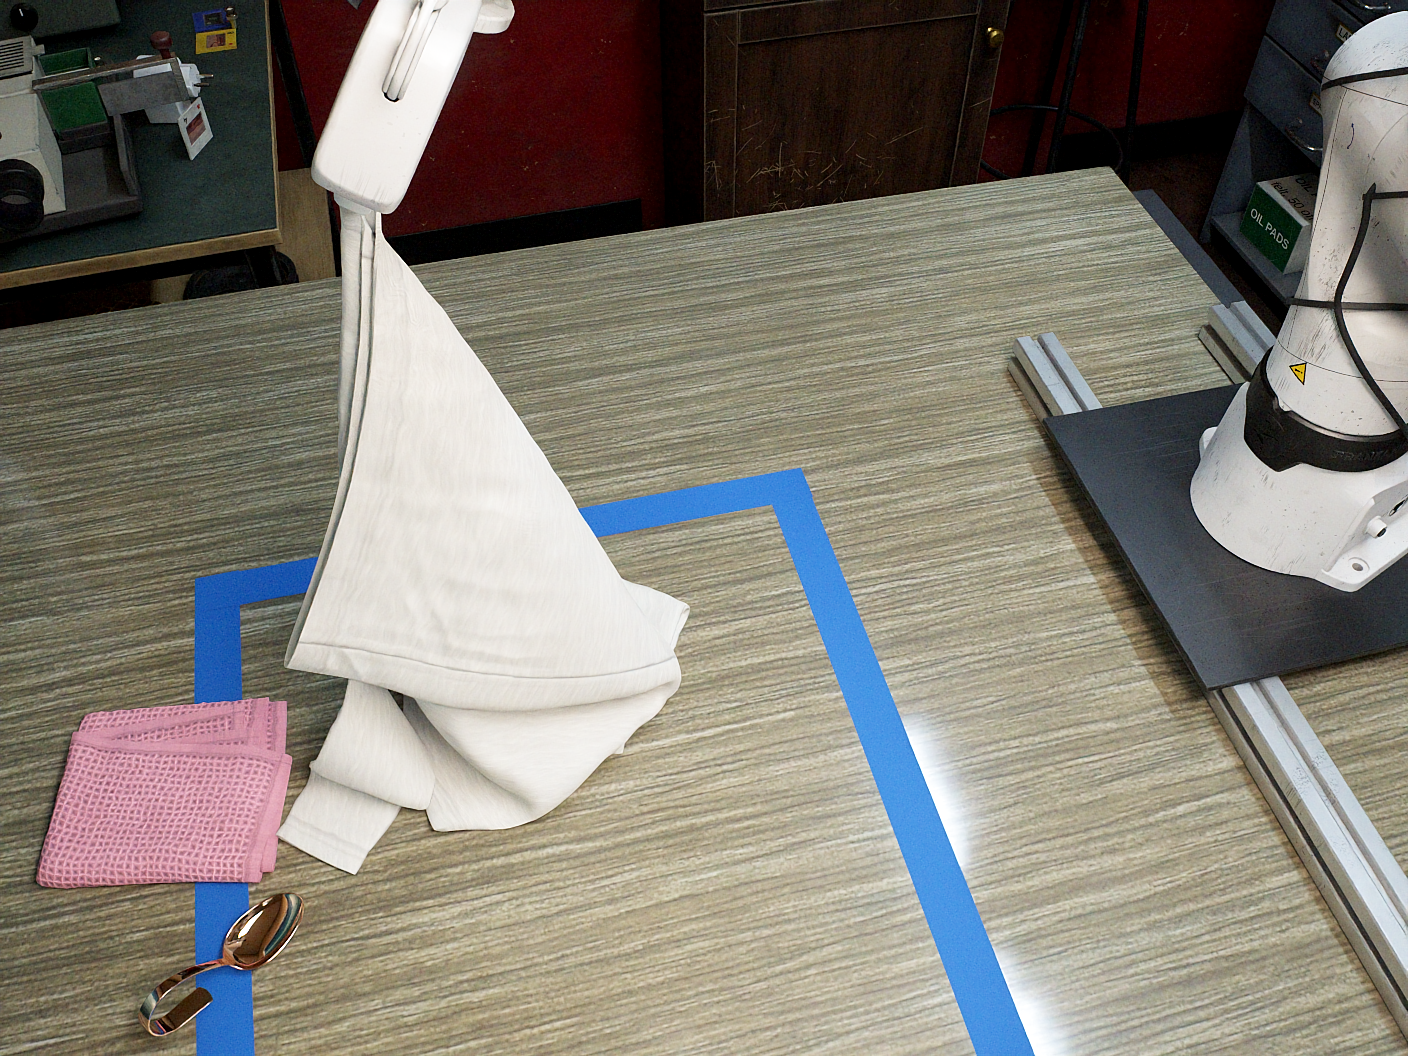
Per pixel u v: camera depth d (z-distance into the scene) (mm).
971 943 826
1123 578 1033
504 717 853
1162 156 2935
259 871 846
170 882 845
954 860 866
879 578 1032
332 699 951
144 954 817
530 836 877
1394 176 745
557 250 1324
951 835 879
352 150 460
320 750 921
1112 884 854
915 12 2126
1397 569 981
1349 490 915
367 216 584
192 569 1034
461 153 2453
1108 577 1034
